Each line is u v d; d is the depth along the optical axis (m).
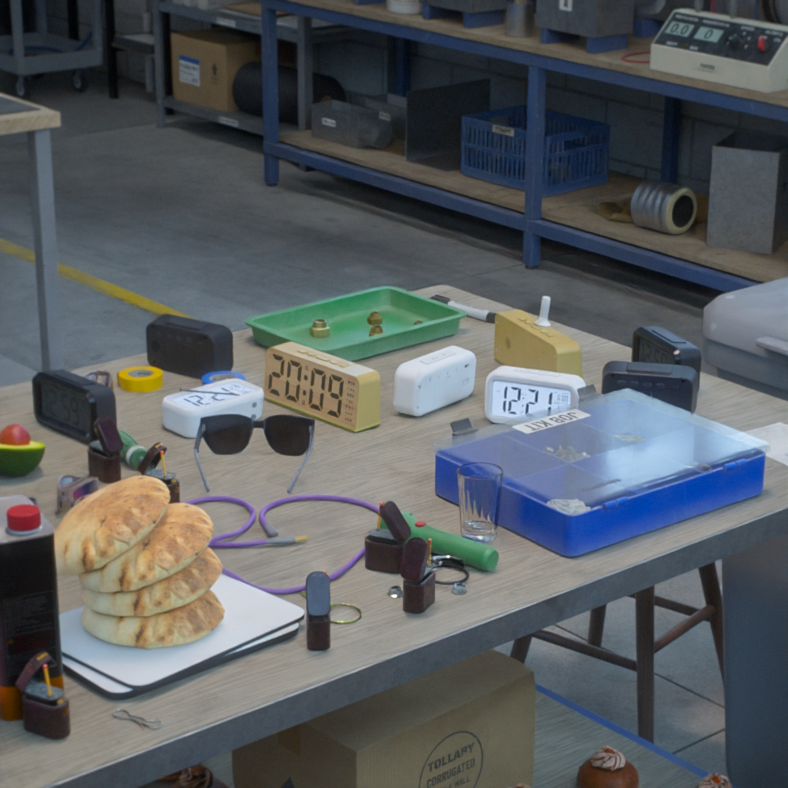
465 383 2.846
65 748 1.931
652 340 2.913
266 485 2.556
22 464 2.529
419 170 6.833
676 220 6.159
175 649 2.089
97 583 2.062
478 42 6.303
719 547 2.458
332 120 7.168
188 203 7.067
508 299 6.081
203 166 7.585
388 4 6.659
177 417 2.697
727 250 5.976
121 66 9.116
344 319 3.193
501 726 2.936
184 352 2.922
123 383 2.870
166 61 8.325
